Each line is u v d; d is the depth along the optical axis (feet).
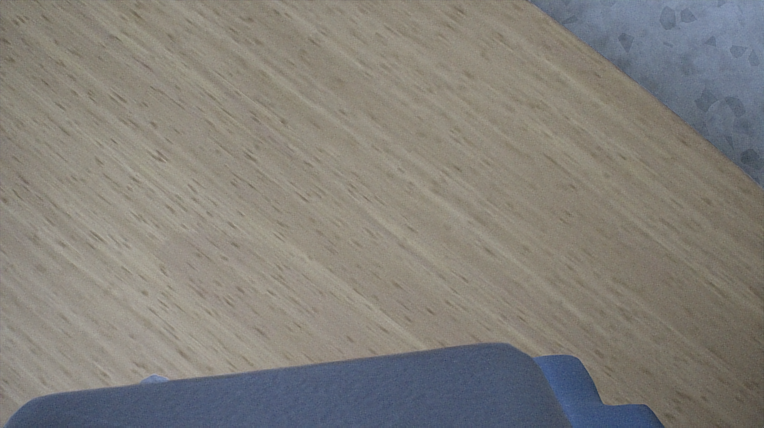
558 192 0.702
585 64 0.717
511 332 0.687
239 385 0.209
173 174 0.708
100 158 0.711
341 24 0.724
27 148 0.713
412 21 0.724
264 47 0.722
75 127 0.715
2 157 0.712
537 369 0.209
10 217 0.705
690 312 0.687
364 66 0.719
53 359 0.688
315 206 0.703
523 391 0.192
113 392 0.213
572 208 0.700
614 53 0.933
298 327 0.690
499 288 0.692
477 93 0.715
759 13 0.938
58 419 0.201
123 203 0.705
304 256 0.697
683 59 0.931
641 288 0.690
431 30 0.723
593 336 0.686
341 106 0.714
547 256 0.695
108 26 0.727
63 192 0.707
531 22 0.723
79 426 0.197
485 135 0.709
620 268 0.693
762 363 0.680
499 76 0.716
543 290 0.691
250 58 0.721
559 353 0.684
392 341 0.687
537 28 0.722
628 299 0.689
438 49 0.720
